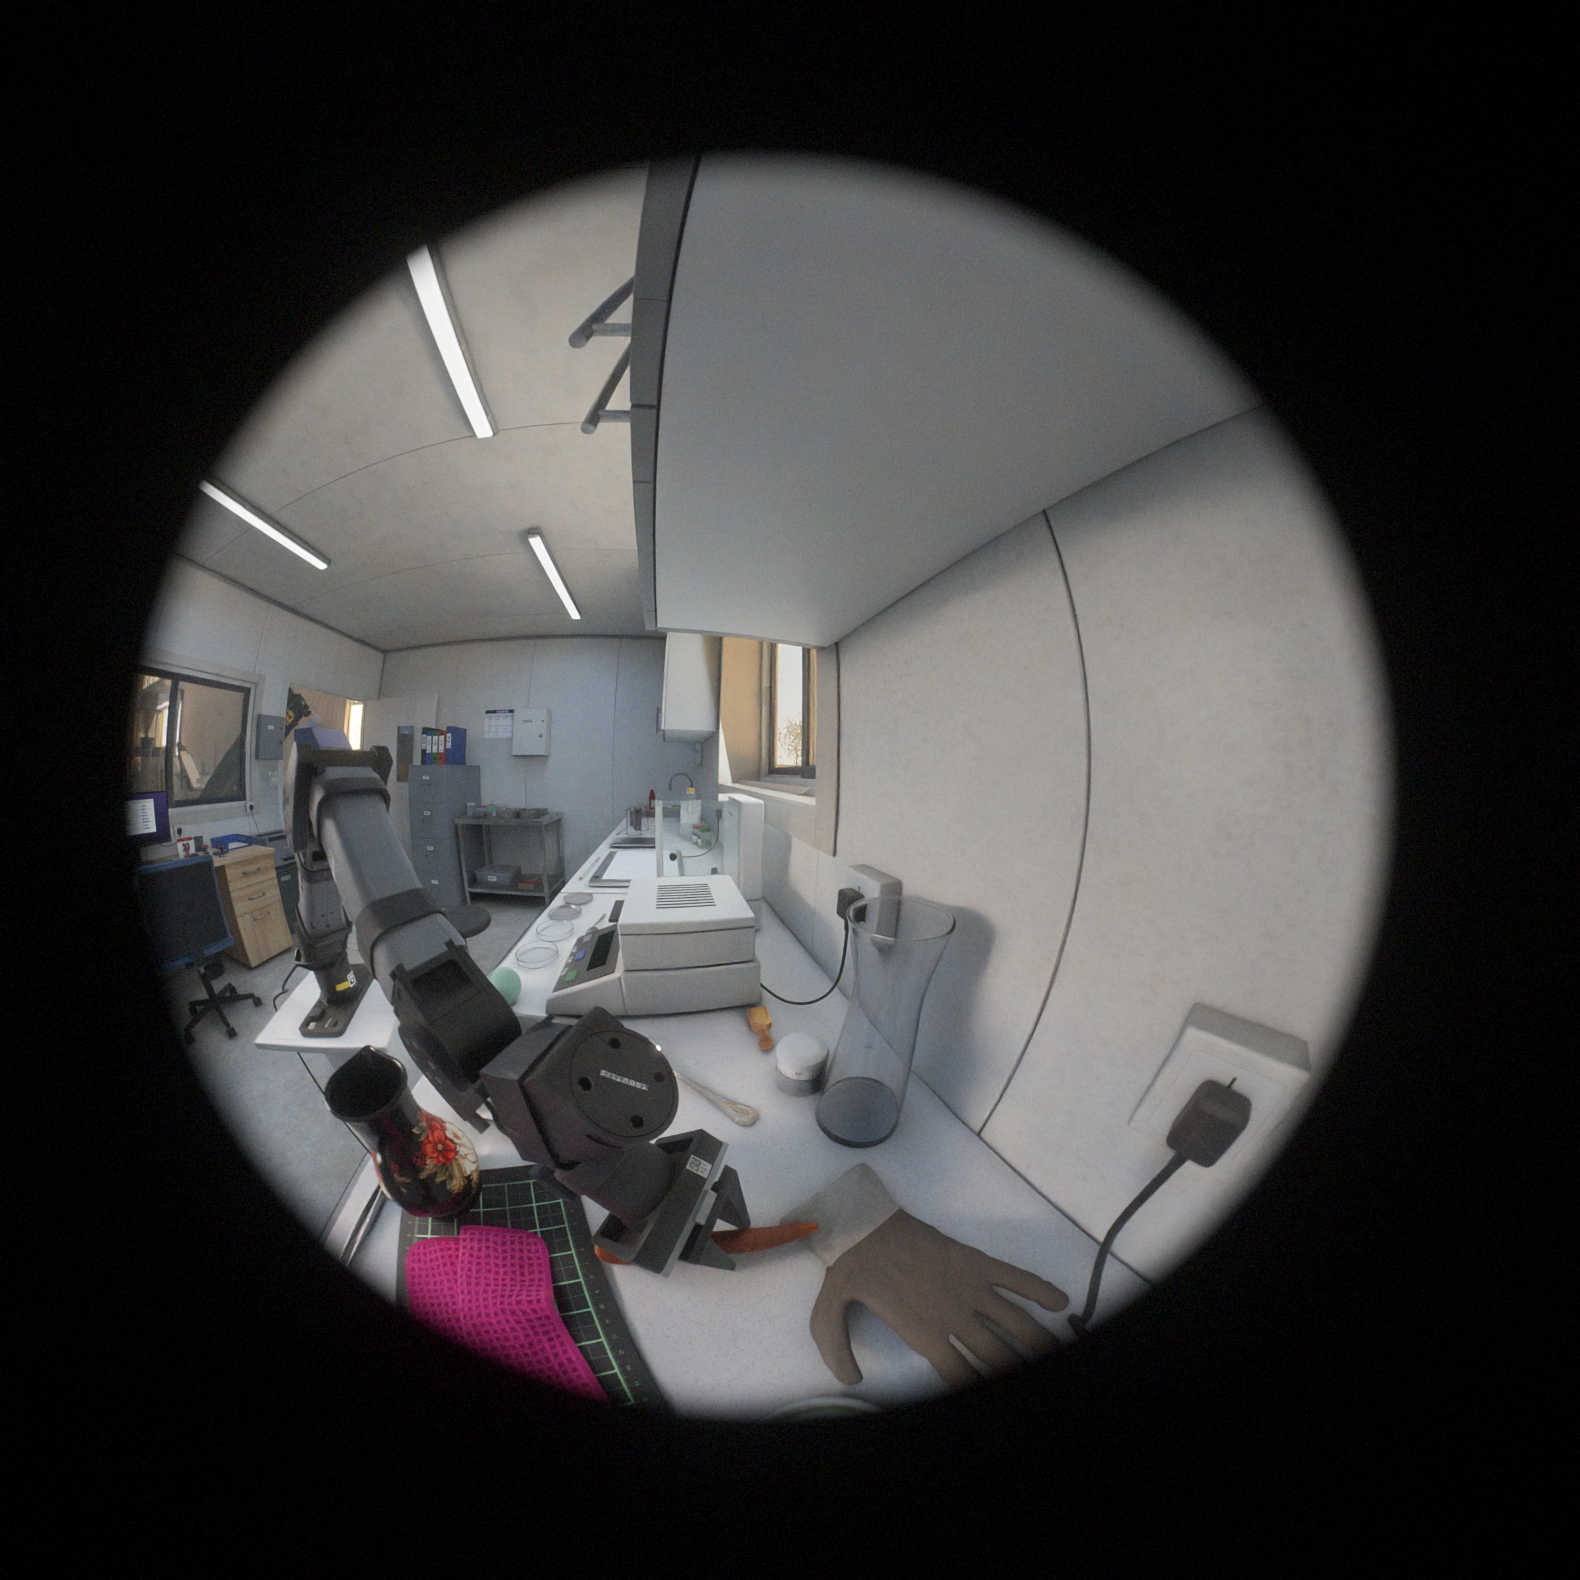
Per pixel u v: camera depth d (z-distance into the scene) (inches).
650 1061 4.79
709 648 68.16
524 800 109.10
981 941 9.72
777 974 21.07
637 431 5.13
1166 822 4.20
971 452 4.96
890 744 15.68
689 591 14.19
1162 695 4.18
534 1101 3.13
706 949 16.33
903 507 7.83
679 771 127.11
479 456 26.24
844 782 20.13
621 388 23.02
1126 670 5.04
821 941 22.44
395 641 77.90
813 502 8.20
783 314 2.22
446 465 24.53
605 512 50.27
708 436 5.57
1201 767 3.33
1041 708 7.86
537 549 54.32
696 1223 3.18
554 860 113.46
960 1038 9.57
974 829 10.62
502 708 104.37
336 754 4.66
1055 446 3.63
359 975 8.60
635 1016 15.50
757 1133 8.65
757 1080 11.63
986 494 6.29
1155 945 3.96
